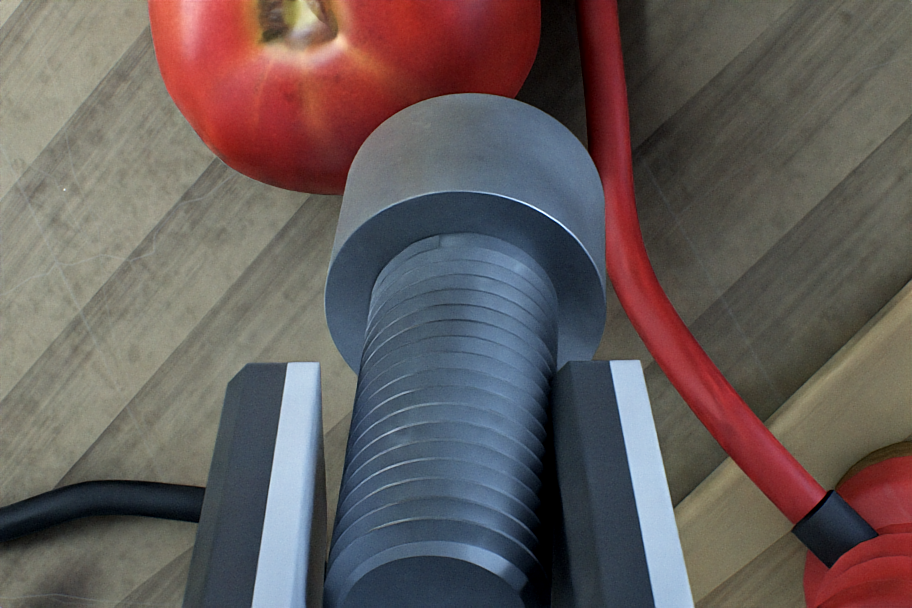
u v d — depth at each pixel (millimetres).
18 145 356
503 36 273
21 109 354
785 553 305
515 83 283
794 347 313
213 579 141
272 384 170
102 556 370
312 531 163
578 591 142
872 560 251
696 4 306
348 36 269
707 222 314
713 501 308
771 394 316
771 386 316
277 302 344
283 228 341
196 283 349
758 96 306
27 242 360
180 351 353
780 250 311
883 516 270
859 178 303
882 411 295
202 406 354
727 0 305
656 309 280
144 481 353
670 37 309
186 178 345
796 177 307
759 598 308
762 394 317
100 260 355
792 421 300
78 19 346
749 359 316
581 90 316
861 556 260
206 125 285
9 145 357
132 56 344
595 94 298
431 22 266
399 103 272
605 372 172
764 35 304
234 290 347
